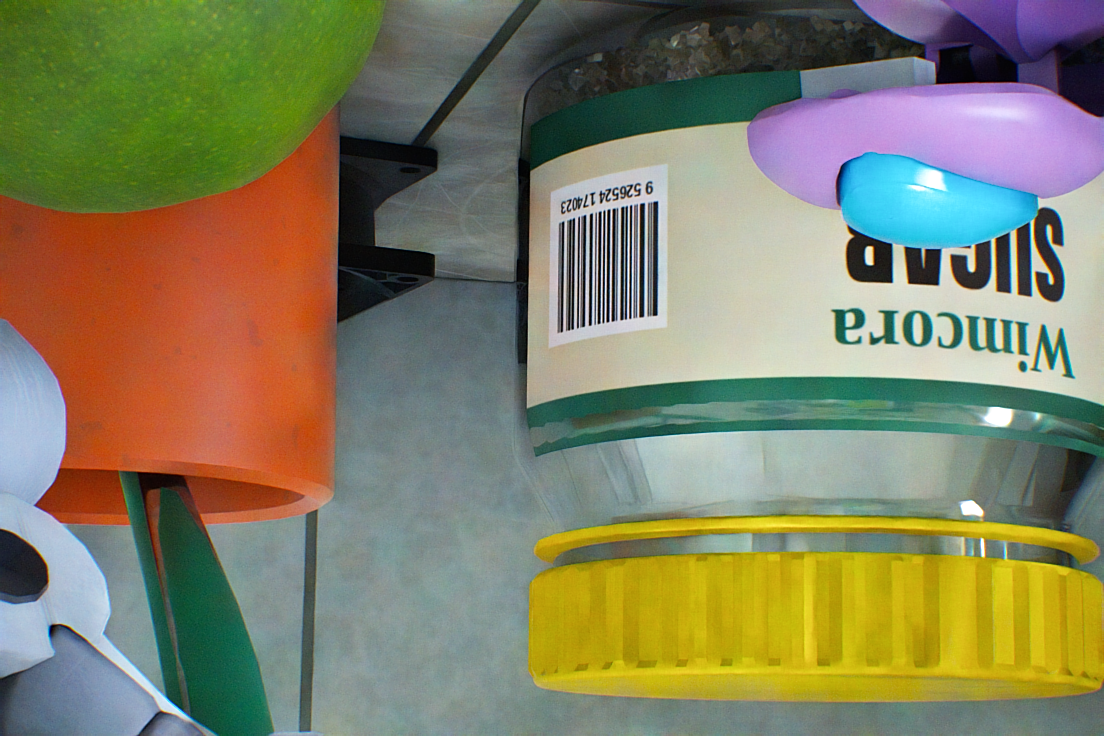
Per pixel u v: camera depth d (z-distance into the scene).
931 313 0.359
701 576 0.359
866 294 0.358
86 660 0.151
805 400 0.356
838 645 0.353
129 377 0.327
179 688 0.295
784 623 0.355
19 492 0.176
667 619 0.361
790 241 0.360
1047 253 0.371
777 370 0.357
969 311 0.361
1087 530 0.606
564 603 0.378
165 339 0.330
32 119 0.244
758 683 0.381
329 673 0.554
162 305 0.330
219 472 0.332
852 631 0.353
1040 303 0.368
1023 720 0.593
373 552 0.561
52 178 0.253
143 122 0.245
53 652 0.150
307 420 0.346
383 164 0.463
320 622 0.555
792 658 0.353
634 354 0.367
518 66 0.413
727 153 0.365
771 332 0.358
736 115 0.366
